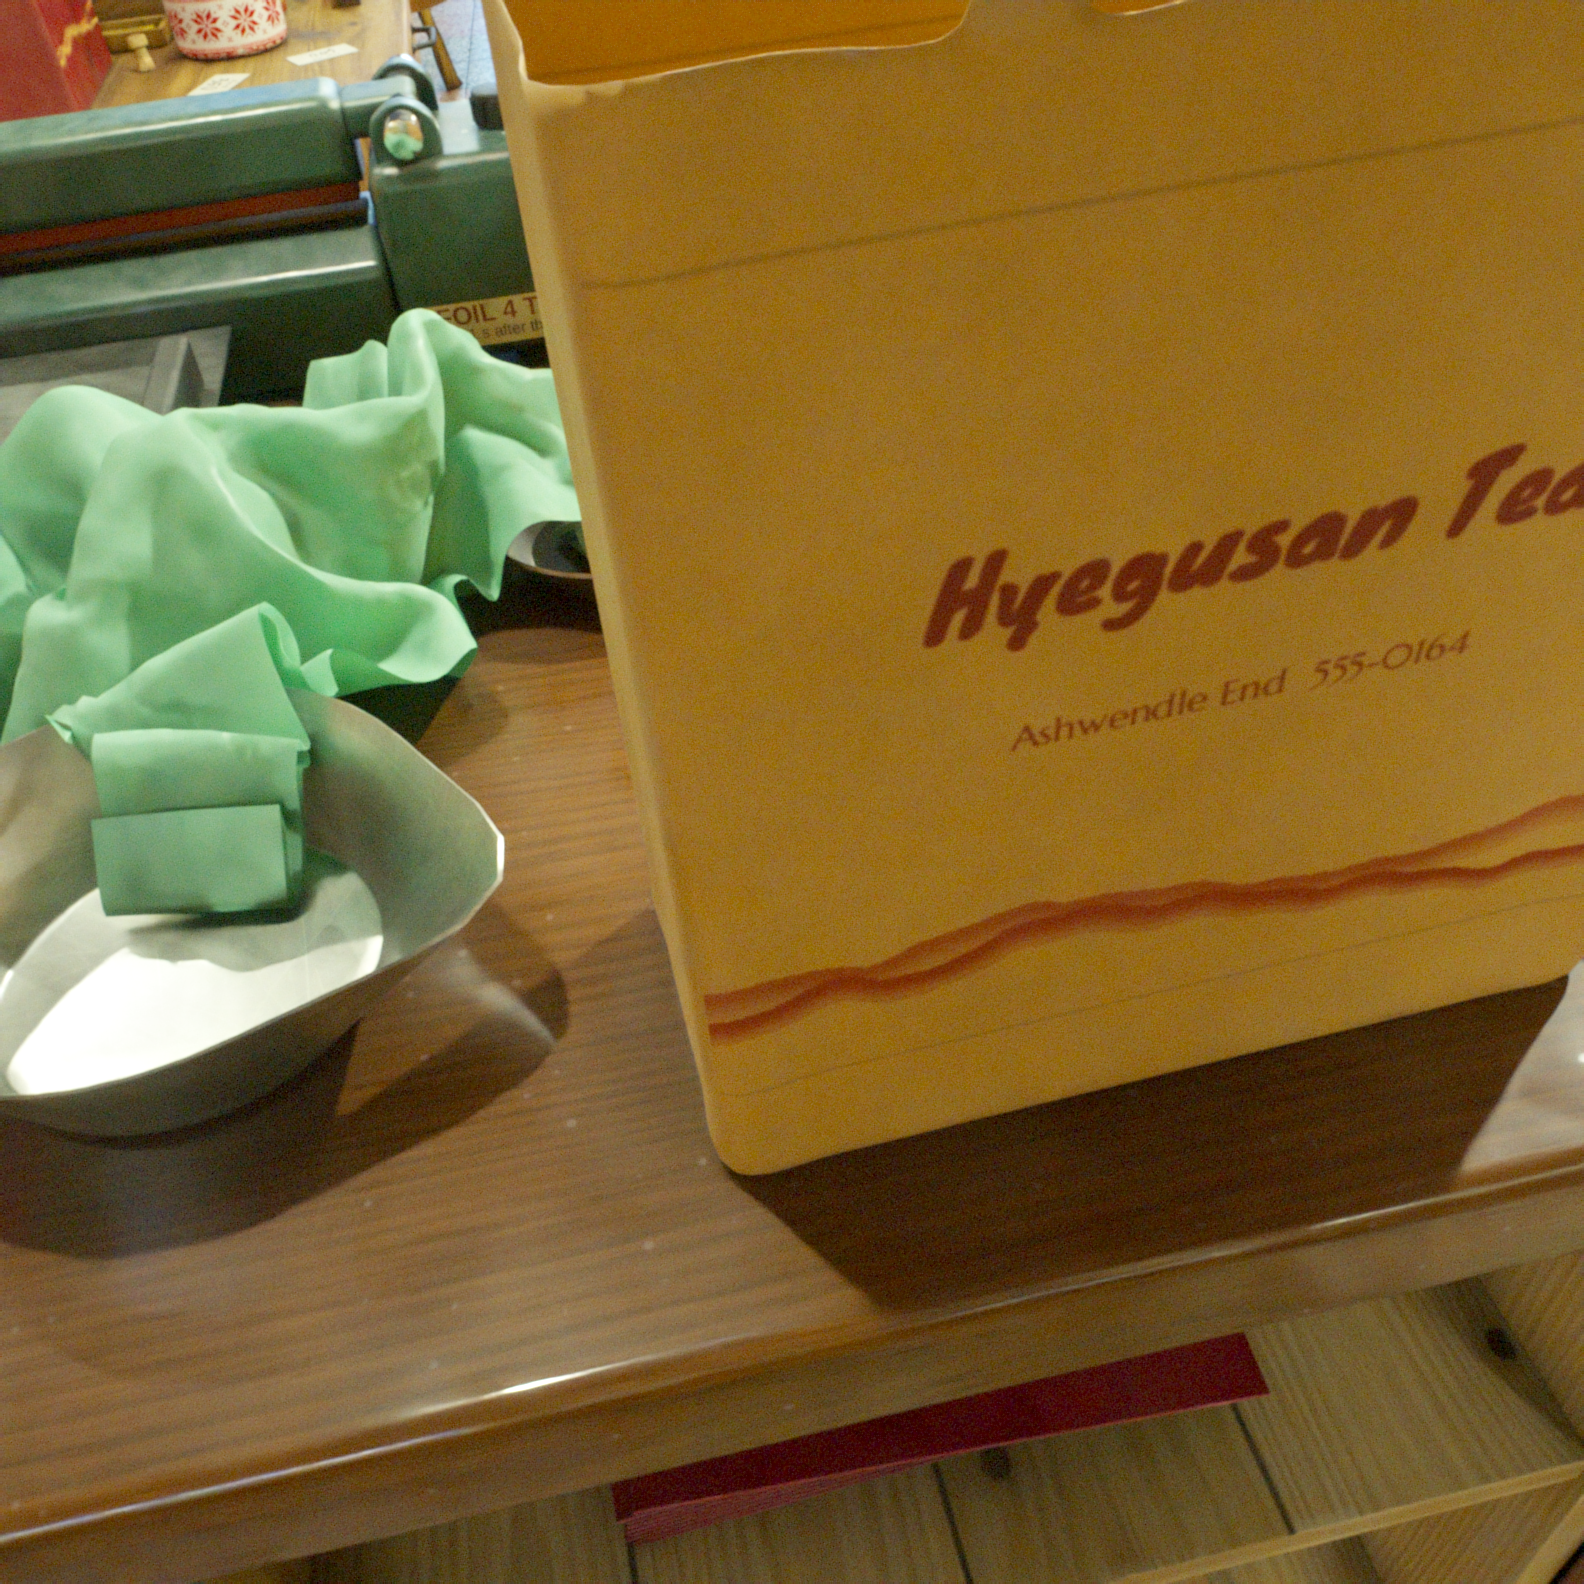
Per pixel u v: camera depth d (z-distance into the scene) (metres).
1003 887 0.275
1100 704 0.249
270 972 0.374
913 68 0.172
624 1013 0.359
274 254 0.608
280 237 0.612
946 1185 0.316
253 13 1.754
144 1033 0.362
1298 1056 0.336
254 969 0.376
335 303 0.612
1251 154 0.189
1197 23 0.176
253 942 0.383
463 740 0.447
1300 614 0.246
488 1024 0.360
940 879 0.269
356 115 0.589
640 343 0.185
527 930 0.383
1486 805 0.295
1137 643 0.242
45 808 0.393
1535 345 0.221
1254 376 0.212
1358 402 0.220
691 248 0.179
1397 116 0.191
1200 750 0.263
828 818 0.251
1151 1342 0.322
